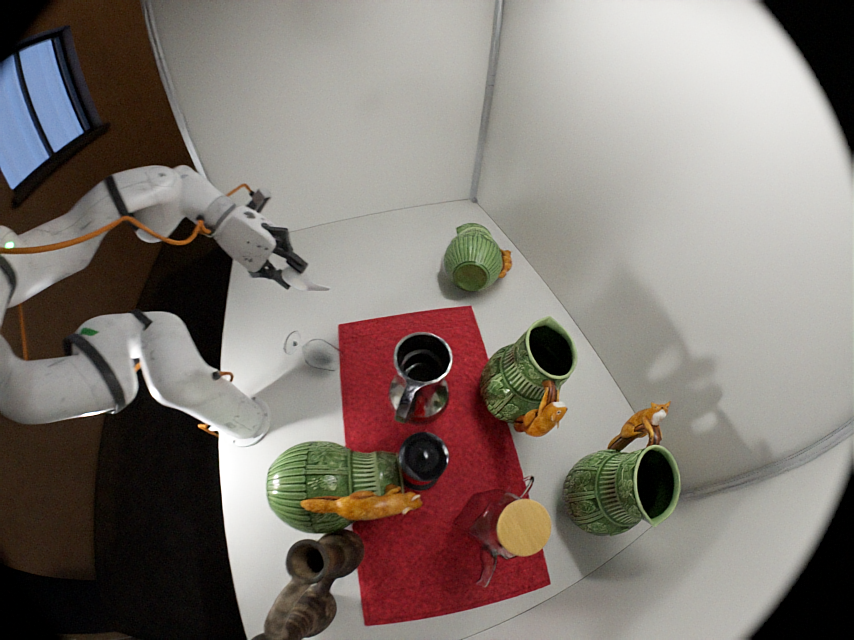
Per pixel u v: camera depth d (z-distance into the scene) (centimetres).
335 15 52.0
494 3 56.1
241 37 48.7
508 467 52.5
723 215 30.1
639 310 53.0
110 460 110.7
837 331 12.5
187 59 47.1
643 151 41.2
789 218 18.7
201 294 190.3
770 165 19.2
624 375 60.3
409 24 58.4
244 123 66.9
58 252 21.7
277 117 69.2
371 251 93.4
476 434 57.2
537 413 41.5
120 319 33.5
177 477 112.3
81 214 23.5
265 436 56.7
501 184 92.8
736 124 22.0
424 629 34.1
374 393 63.2
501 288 83.3
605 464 38.8
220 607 76.8
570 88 51.2
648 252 47.5
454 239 75.5
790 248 19.7
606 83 42.0
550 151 65.9
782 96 11.9
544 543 25.8
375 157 89.5
